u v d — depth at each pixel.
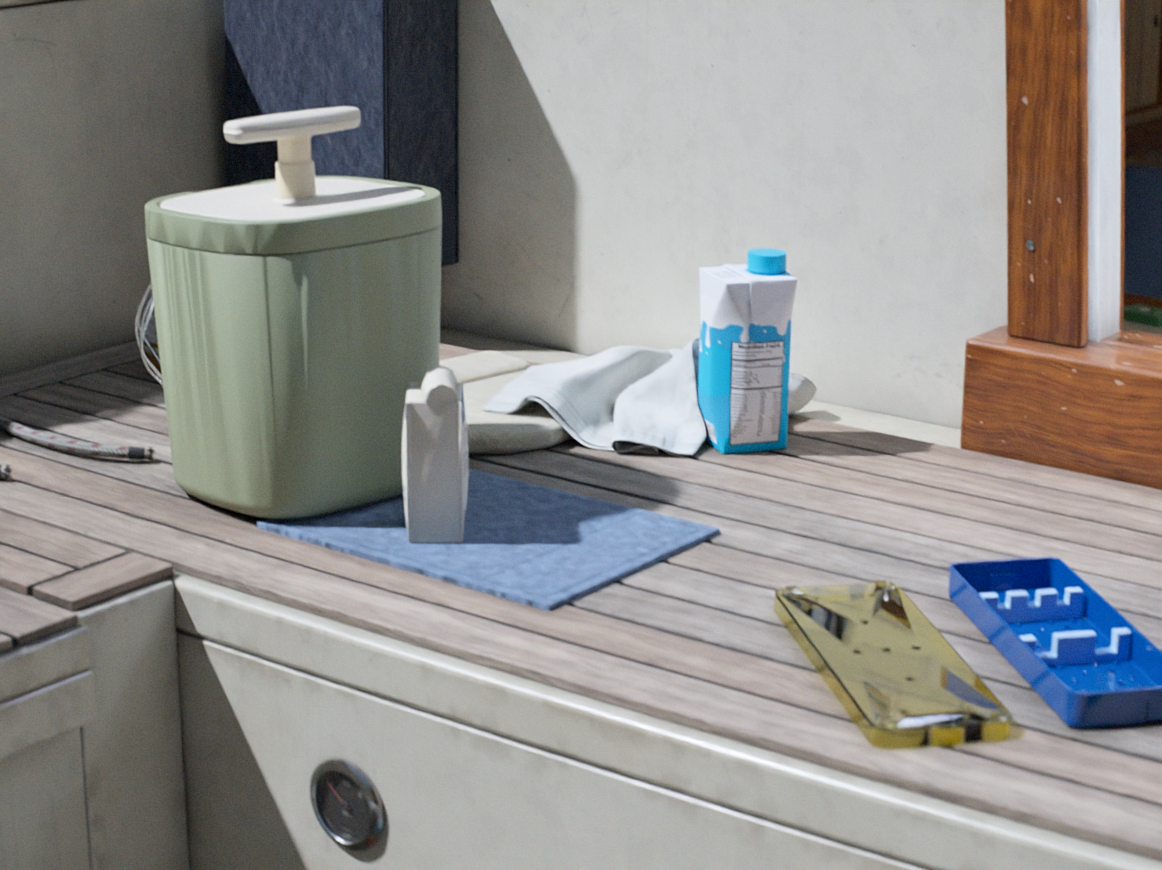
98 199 2.096
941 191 1.859
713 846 1.302
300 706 1.484
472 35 2.115
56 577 1.516
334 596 1.486
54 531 1.601
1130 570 1.542
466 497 1.581
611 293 2.084
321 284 1.566
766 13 1.922
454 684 1.397
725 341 1.771
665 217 2.030
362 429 1.615
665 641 1.417
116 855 1.529
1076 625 1.436
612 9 2.015
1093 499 1.690
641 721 1.320
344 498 1.619
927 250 1.879
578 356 2.106
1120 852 1.155
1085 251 1.760
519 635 1.424
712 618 1.455
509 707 1.373
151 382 1.986
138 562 1.542
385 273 1.599
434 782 1.426
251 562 1.545
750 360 1.770
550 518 1.627
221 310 1.574
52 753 1.466
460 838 1.423
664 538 1.588
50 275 2.058
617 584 1.513
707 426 1.810
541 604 1.467
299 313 1.563
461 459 1.558
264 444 1.588
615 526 1.612
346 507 1.627
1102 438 1.744
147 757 1.538
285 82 2.125
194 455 1.638
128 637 1.505
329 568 1.536
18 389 1.955
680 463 1.769
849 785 1.239
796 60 1.914
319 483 1.603
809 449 1.807
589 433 1.819
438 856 1.438
